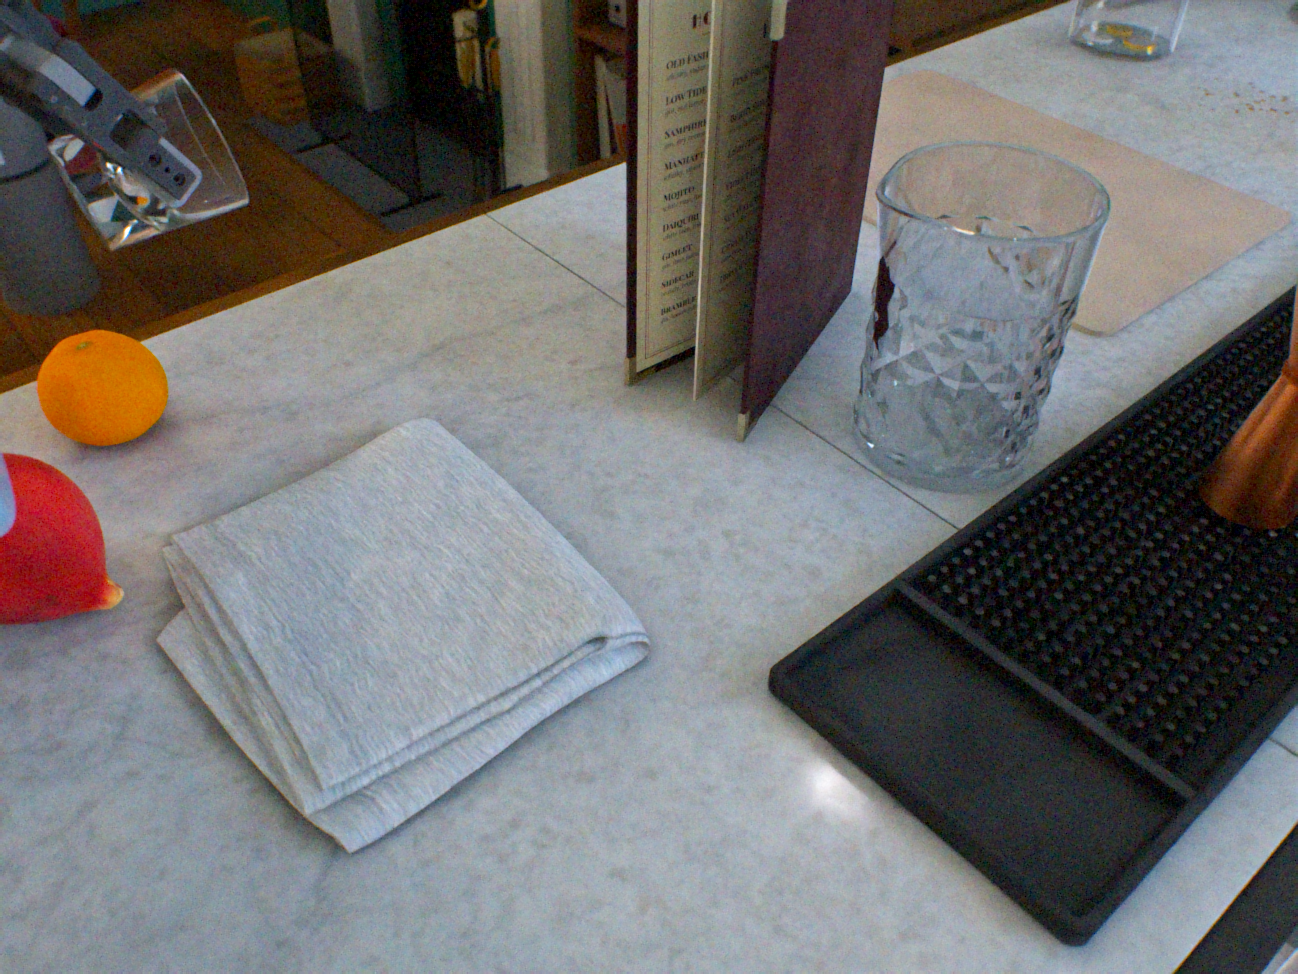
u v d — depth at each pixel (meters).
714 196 0.519
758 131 0.525
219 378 0.612
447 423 0.585
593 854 0.401
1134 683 0.458
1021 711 0.447
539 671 0.445
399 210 2.914
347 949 0.374
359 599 0.471
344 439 0.574
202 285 2.637
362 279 0.690
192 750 0.432
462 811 0.413
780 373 0.599
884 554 0.516
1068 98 0.913
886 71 0.950
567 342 0.641
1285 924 0.385
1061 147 0.835
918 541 0.523
